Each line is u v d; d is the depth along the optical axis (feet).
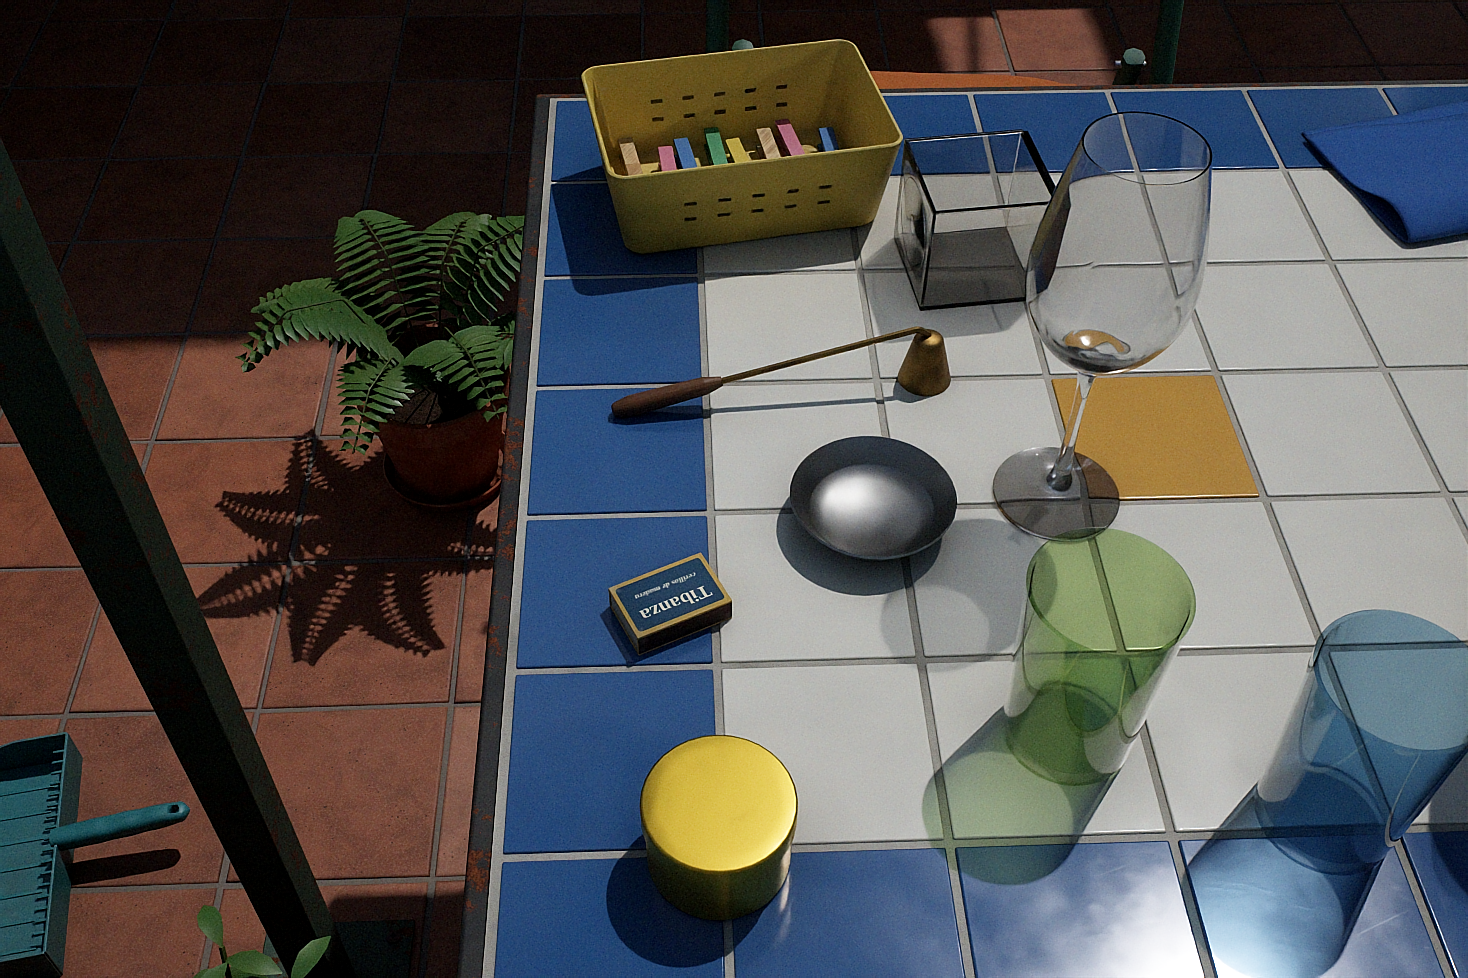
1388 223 3.207
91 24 8.248
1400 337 2.960
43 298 2.397
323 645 5.345
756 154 3.353
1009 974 2.047
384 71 7.944
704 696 2.360
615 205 3.024
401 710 5.152
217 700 3.234
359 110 7.684
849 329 2.966
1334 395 2.844
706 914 2.080
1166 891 2.134
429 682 5.235
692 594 2.438
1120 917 2.106
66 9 8.357
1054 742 2.305
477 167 7.349
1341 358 2.916
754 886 2.043
